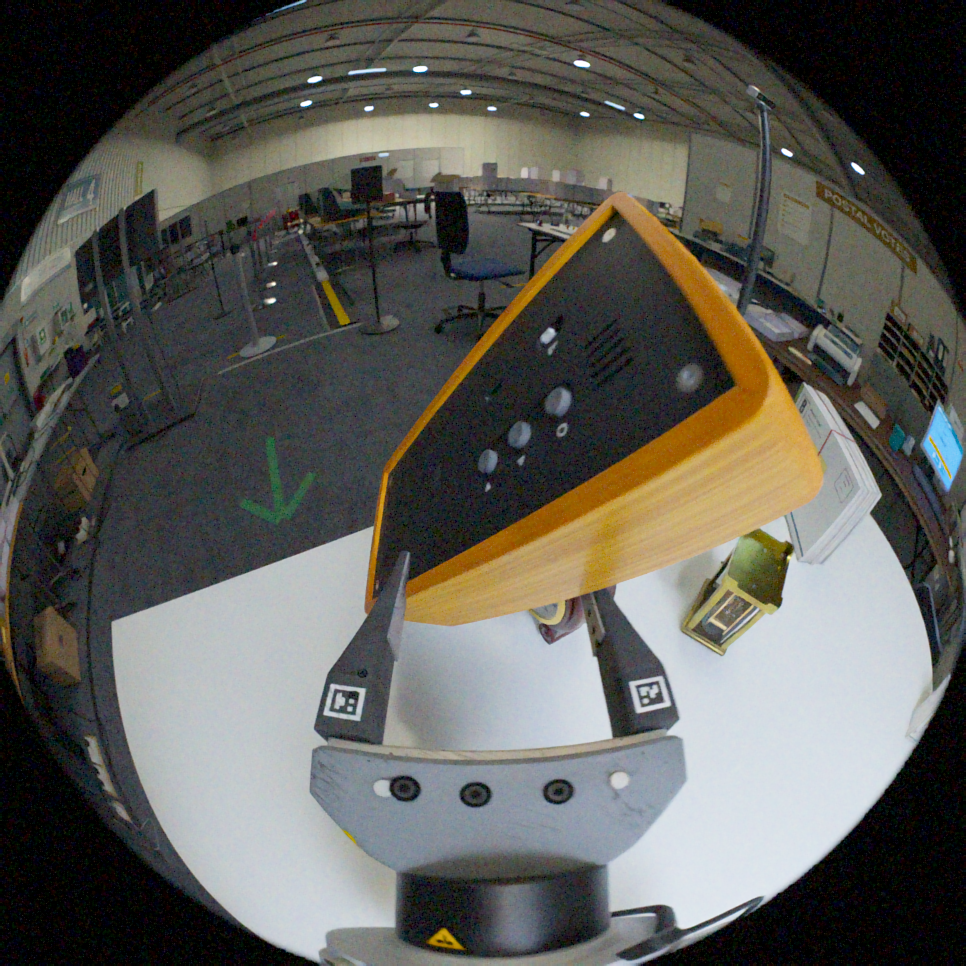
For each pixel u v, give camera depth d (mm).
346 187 3039
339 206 3183
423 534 161
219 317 3237
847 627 289
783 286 2173
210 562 1244
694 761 231
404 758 78
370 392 2033
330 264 4304
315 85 6599
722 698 274
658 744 76
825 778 135
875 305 1452
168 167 5378
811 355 1119
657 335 72
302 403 1974
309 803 204
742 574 262
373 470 1621
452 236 1934
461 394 168
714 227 2814
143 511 1386
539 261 4164
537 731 274
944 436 426
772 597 239
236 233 8557
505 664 320
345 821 57
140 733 187
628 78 7542
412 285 3357
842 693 222
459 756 86
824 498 337
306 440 1755
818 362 1042
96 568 1086
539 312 124
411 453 213
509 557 99
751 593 240
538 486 98
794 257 2223
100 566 1102
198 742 216
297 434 1787
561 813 61
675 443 60
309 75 6353
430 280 3464
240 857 121
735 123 7566
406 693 297
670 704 90
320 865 150
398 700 292
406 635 337
